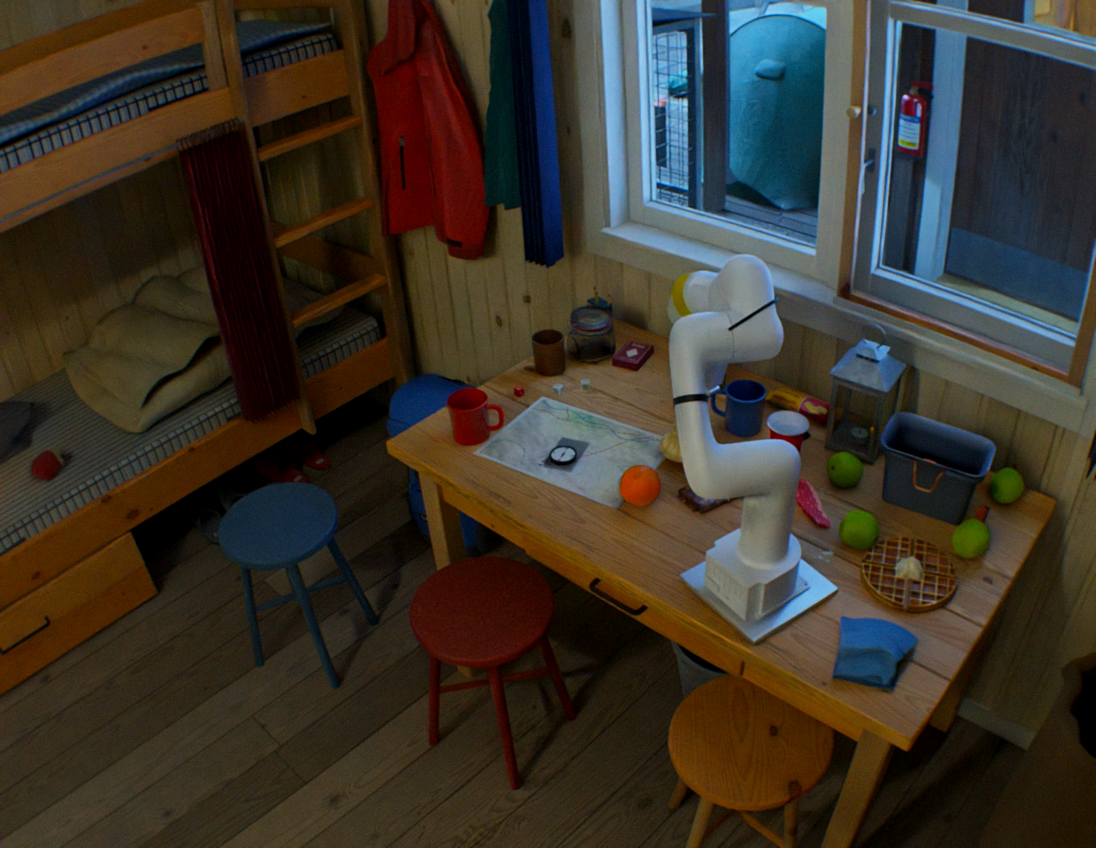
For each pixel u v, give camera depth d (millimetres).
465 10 2122
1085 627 1686
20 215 1862
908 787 1914
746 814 1727
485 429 1862
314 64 2323
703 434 1303
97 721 2193
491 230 2477
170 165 2987
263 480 3050
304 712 2229
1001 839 1582
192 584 2638
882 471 1715
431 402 2418
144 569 2520
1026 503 1600
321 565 2687
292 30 2294
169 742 2143
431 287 2811
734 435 1843
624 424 1892
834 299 1796
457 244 2403
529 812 1965
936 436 1600
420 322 2949
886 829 1830
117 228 2925
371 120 2534
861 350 1654
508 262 2493
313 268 3293
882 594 1428
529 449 1842
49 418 2630
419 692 2275
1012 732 1951
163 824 1932
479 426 1845
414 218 2557
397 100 2300
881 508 1627
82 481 2332
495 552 2696
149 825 1927
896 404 1747
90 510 2315
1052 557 1685
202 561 2723
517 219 2381
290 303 2821
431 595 1933
